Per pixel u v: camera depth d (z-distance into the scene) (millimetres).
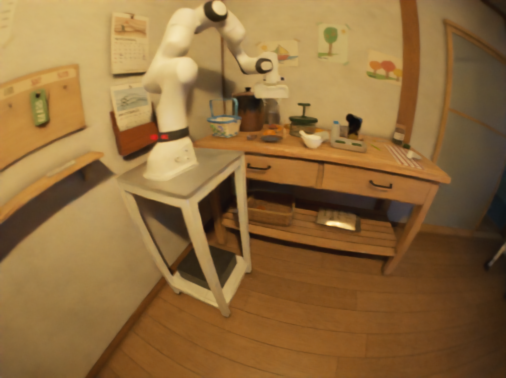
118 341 588
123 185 570
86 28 293
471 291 652
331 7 826
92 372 333
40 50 163
